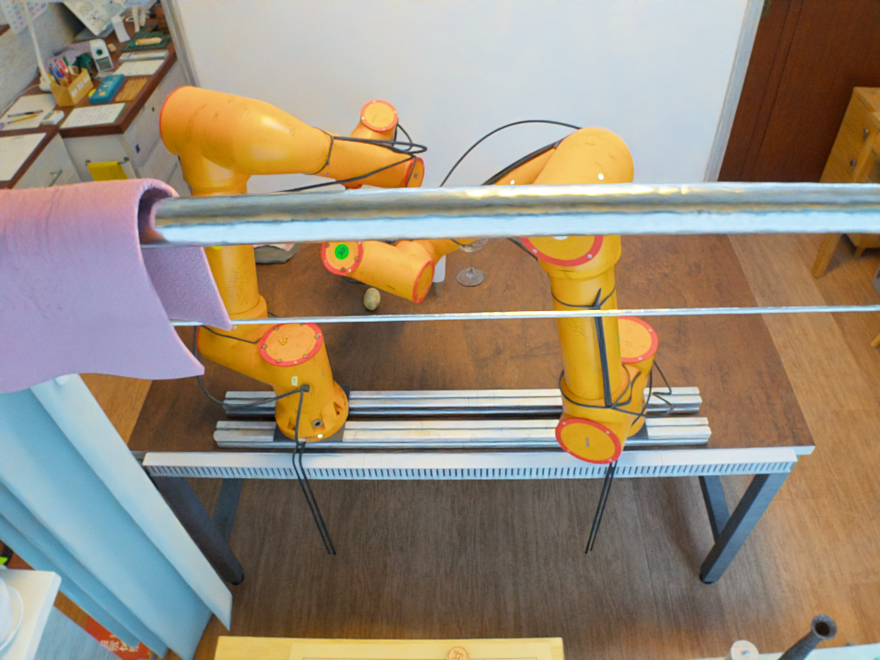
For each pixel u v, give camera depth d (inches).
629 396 41.99
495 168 73.47
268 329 48.07
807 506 77.95
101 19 113.09
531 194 11.98
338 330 61.98
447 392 54.40
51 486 32.52
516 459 51.68
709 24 61.01
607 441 42.18
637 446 51.92
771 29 100.96
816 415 87.35
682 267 66.55
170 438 53.89
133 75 102.13
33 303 13.17
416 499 81.14
